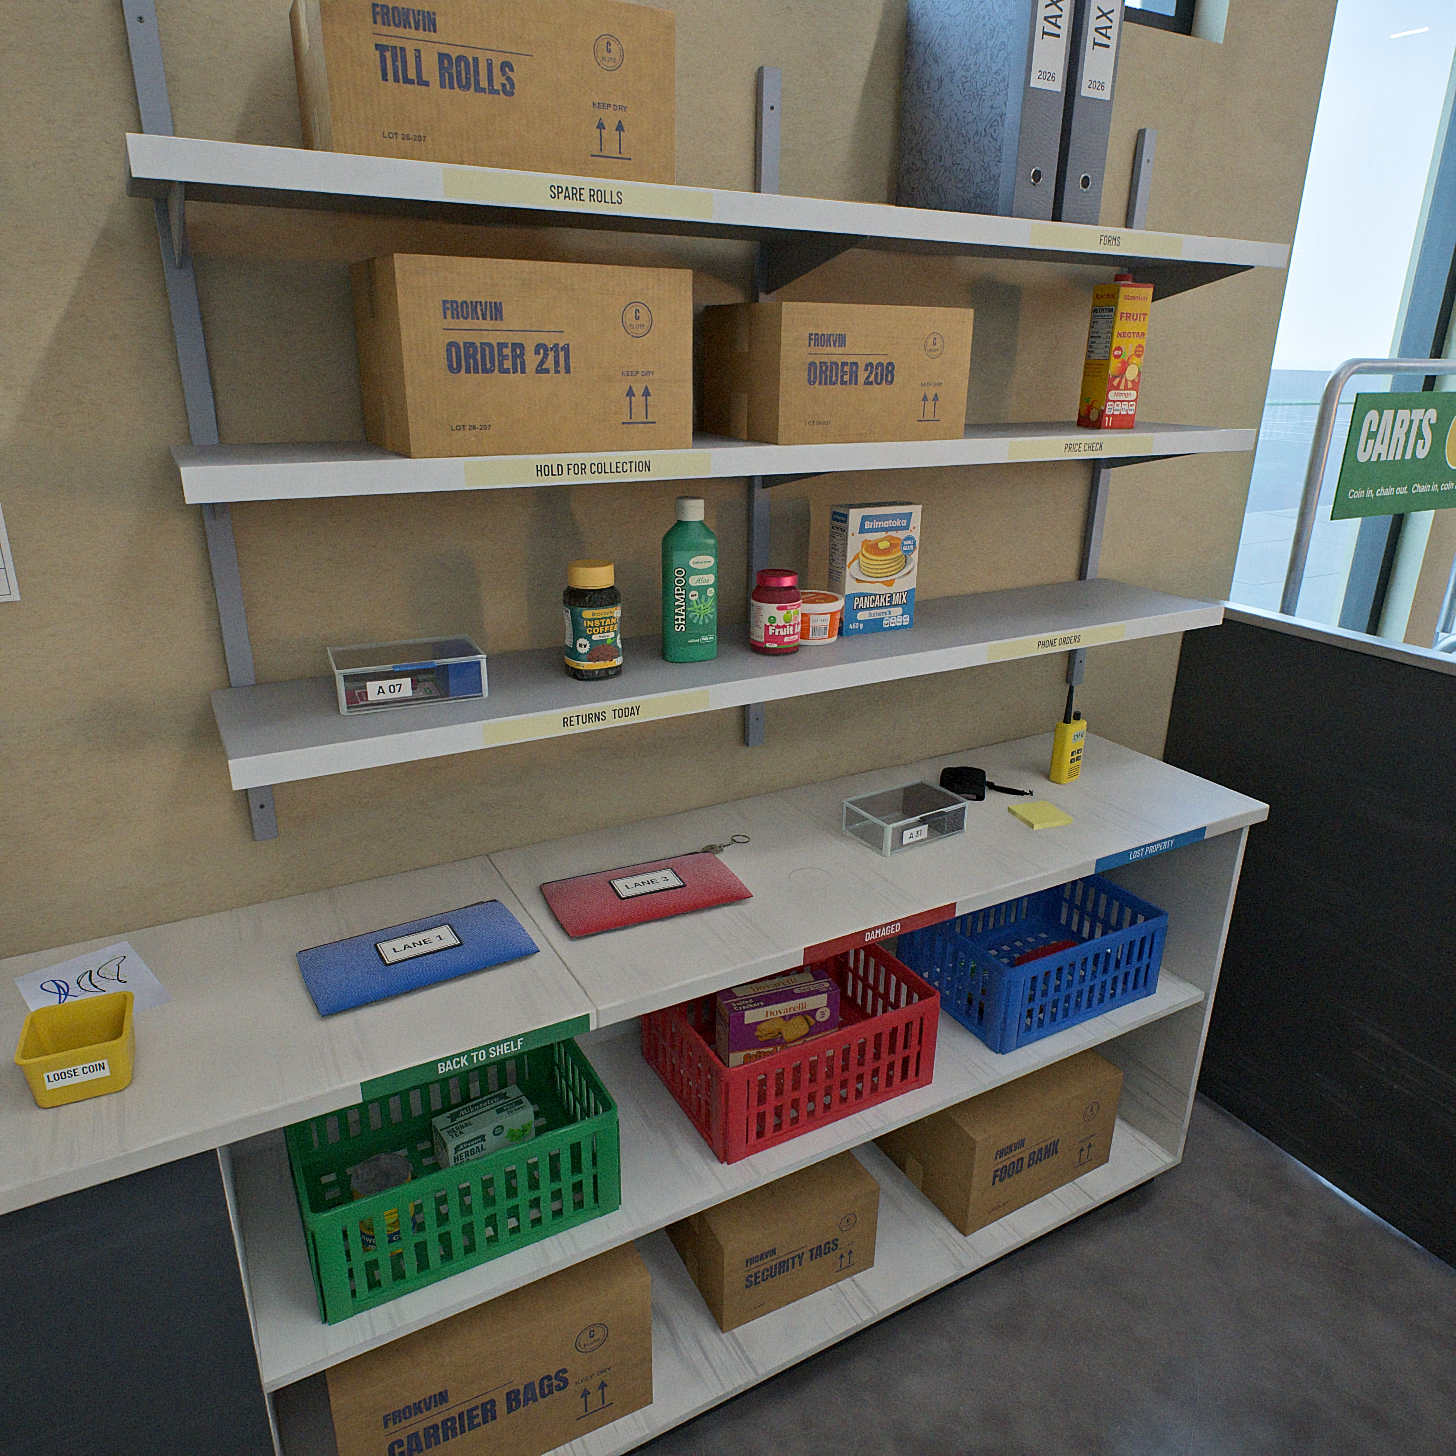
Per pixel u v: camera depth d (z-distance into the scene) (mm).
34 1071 1026
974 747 2048
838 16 1462
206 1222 1072
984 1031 1808
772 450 1286
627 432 1219
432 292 1066
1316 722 2023
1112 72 1374
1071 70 1356
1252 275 2026
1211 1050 2364
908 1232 1907
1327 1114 2134
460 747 1204
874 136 1545
